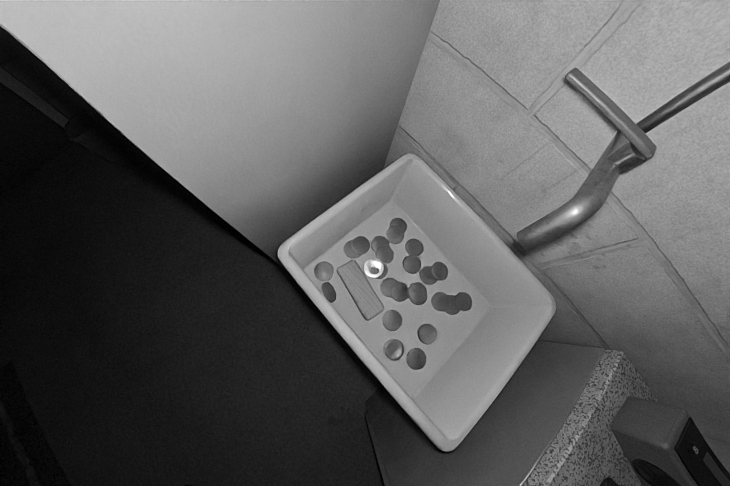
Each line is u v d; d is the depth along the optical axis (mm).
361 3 218
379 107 408
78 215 1181
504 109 330
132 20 117
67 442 868
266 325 1147
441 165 512
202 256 1206
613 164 191
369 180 489
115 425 928
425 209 611
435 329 612
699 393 304
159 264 1166
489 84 322
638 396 358
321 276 620
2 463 793
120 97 146
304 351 1133
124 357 1020
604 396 352
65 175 1237
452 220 551
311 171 423
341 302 613
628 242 298
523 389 499
